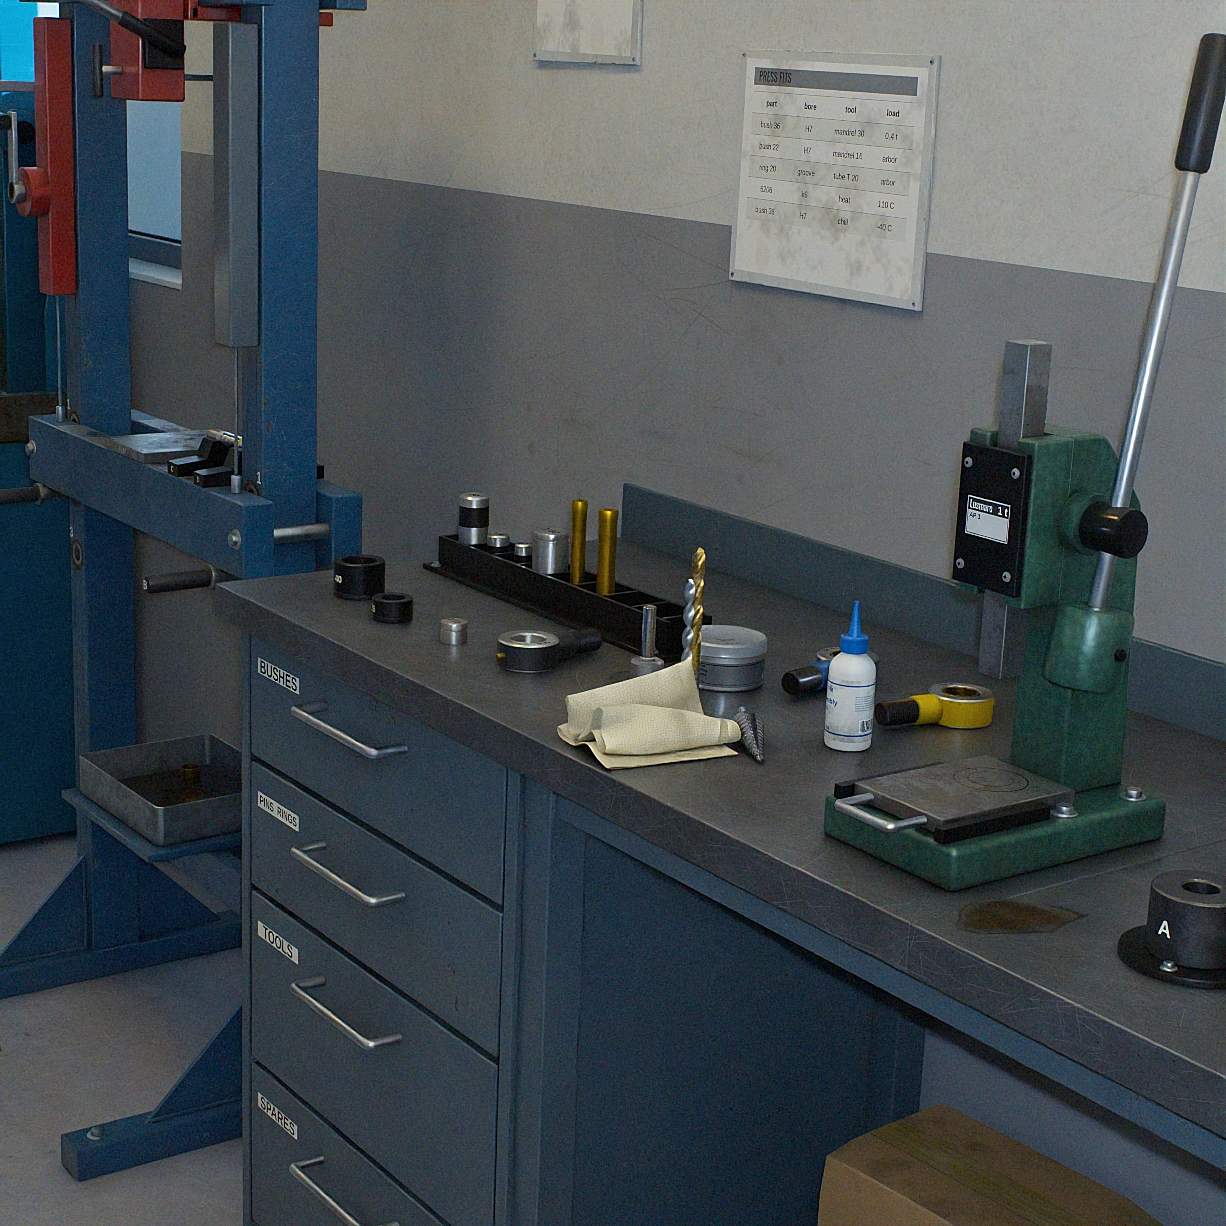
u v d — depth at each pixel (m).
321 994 2.429
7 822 4.020
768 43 2.467
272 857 2.493
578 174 2.798
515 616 2.374
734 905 1.811
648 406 2.731
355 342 3.326
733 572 2.608
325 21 2.799
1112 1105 1.486
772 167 2.474
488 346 3.019
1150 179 2.044
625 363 2.761
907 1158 2.186
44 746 4.029
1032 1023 1.477
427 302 3.140
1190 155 1.591
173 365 3.877
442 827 2.165
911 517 2.362
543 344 2.907
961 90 2.230
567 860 2.040
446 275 3.089
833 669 1.942
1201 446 2.031
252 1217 2.654
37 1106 3.086
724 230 2.569
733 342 2.578
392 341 3.234
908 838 1.655
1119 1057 1.415
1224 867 1.704
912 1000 1.642
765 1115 2.335
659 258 2.678
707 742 1.927
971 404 2.269
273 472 2.817
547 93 2.834
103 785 3.188
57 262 3.212
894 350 2.355
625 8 2.665
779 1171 2.367
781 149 2.458
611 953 2.154
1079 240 2.124
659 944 2.189
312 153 2.748
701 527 2.650
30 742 4.011
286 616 2.335
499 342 2.995
